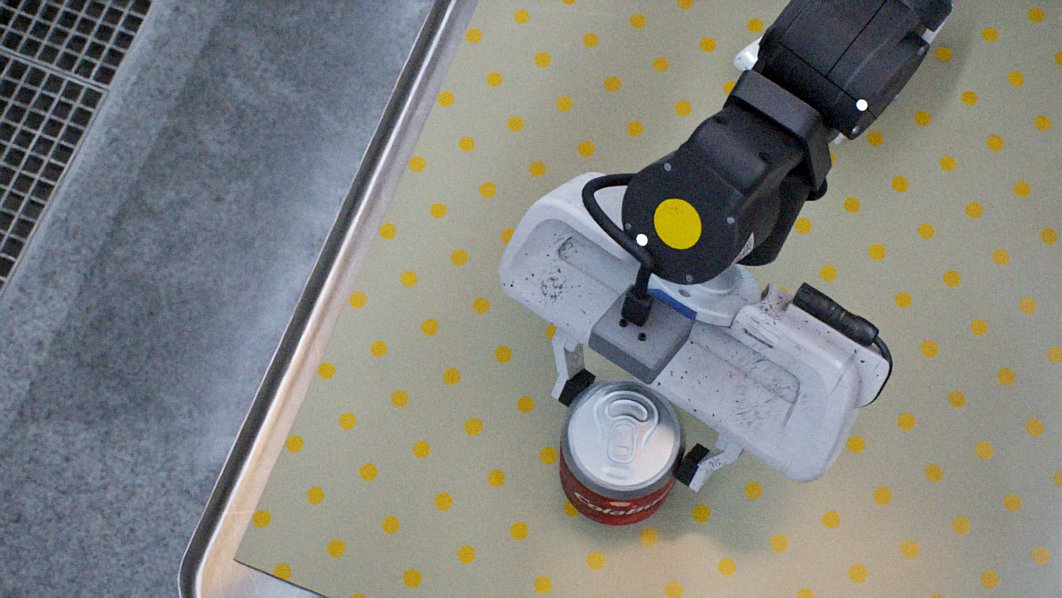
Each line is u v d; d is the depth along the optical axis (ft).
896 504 3.090
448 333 3.207
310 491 3.110
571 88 3.373
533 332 3.206
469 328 3.210
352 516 3.094
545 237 2.754
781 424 2.652
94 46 6.506
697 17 3.422
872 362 2.582
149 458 5.900
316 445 3.138
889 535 3.071
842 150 3.322
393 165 3.332
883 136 3.331
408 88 3.378
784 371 2.626
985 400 3.152
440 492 3.107
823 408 2.601
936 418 3.142
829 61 2.353
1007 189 3.291
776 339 2.602
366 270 3.251
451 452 3.131
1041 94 3.357
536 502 3.098
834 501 3.093
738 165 2.302
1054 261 3.241
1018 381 3.164
